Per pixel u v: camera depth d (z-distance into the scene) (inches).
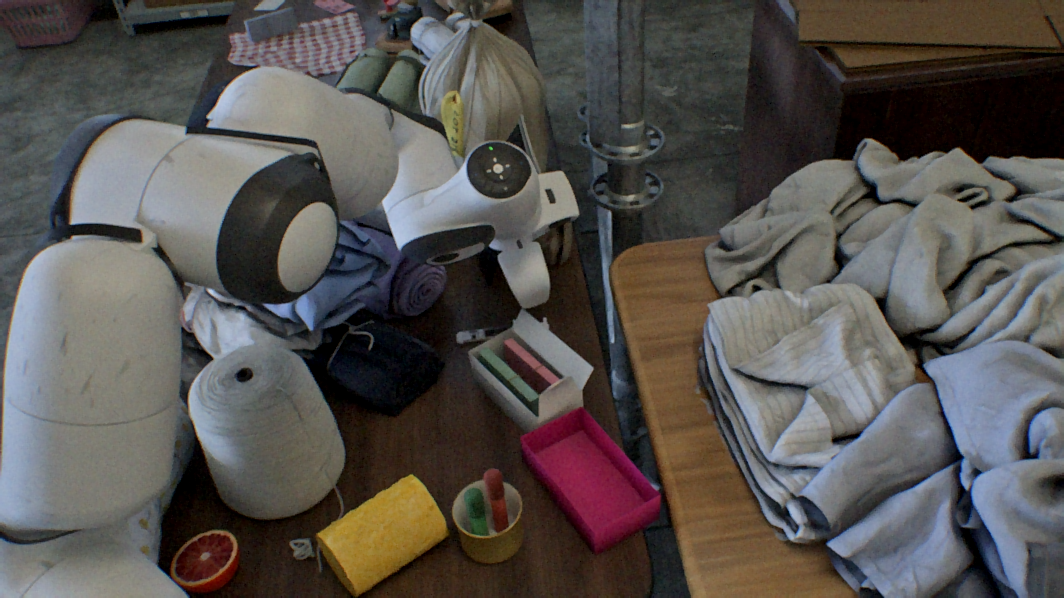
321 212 24.41
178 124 134.19
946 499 35.19
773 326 44.40
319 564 40.61
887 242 46.37
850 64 62.16
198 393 39.75
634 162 51.24
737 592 37.03
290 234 23.52
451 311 53.50
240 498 41.52
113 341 22.22
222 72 80.52
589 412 46.67
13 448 23.07
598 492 42.57
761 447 39.68
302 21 88.15
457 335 51.56
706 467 42.02
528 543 40.84
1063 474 32.28
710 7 154.04
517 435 45.79
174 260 24.08
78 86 146.33
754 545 38.67
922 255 44.52
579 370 44.98
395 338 47.76
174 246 23.75
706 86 132.64
